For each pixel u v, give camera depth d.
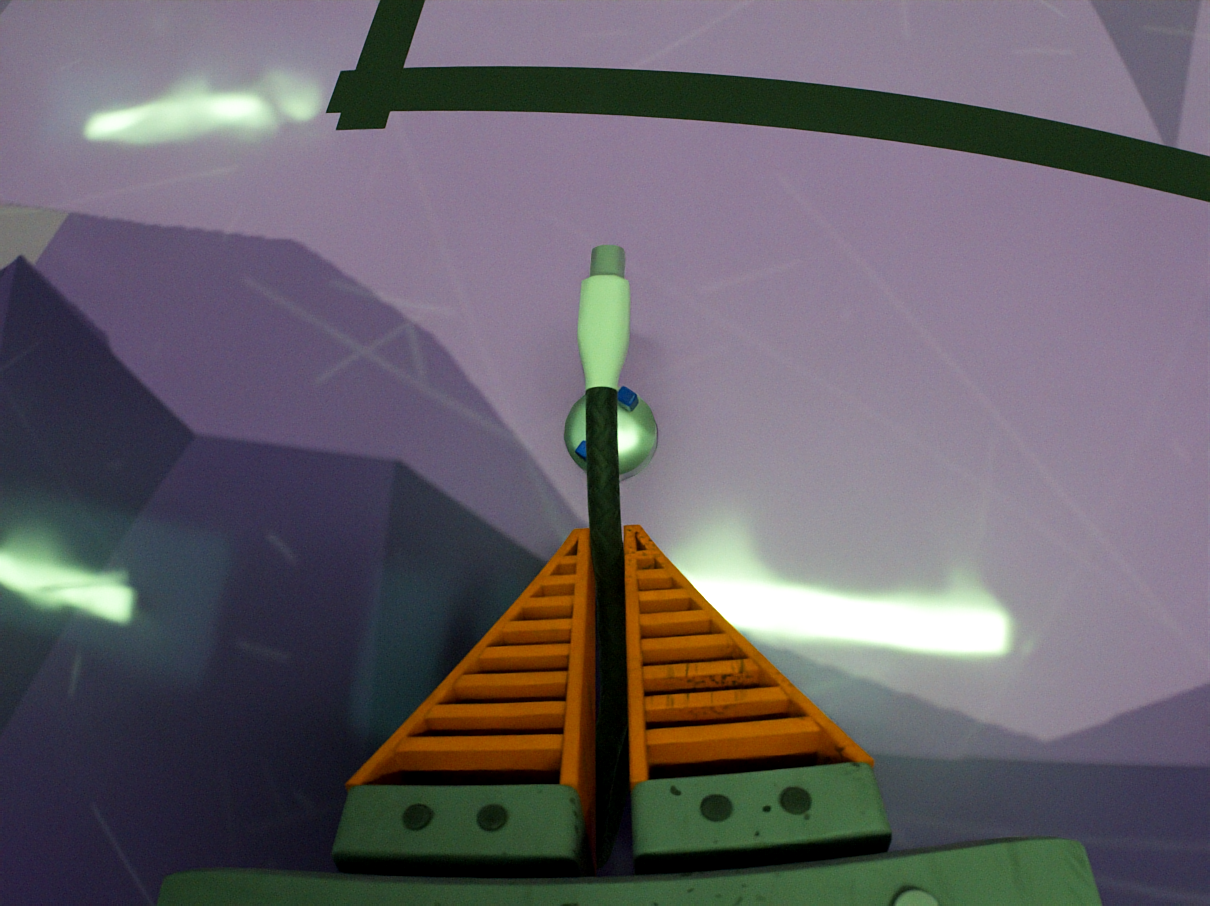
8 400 0.289
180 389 0.276
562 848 0.098
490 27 0.295
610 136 0.276
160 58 0.321
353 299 0.274
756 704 0.121
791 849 0.097
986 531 0.231
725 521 0.242
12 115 0.332
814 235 0.258
